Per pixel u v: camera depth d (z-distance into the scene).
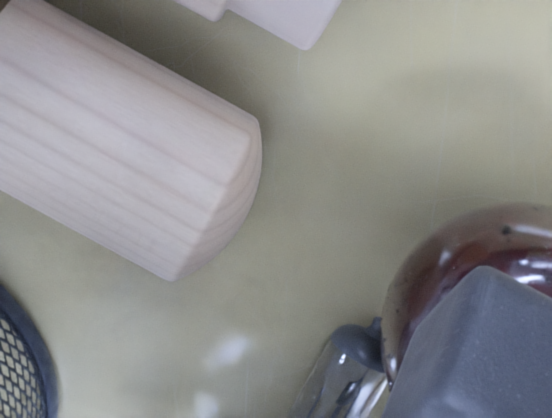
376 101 0.249
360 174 0.257
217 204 0.223
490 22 0.238
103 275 0.279
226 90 0.254
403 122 0.250
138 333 0.284
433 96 0.247
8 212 0.276
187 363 0.286
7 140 0.222
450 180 0.254
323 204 0.262
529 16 0.236
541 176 0.250
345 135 0.254
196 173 0.223
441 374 0.137
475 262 0.217
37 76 0.221
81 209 0.227
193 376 0.287
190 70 0.253
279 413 0.288
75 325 0.286
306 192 0.261
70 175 0.223
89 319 0.285
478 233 0.223
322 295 0.271
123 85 0.225
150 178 0.222
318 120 0.253
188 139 0.224
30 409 0.300
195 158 0.223
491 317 0.142
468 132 0.249
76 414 0.298
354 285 0.269
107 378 0.292
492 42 0.239
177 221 0.224
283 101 0.253
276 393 0.285
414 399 0.141
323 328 0.275
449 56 0.242
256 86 0.252
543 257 0.215
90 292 0.282
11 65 0.220
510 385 0.137
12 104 0.220
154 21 0.250
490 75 0.243
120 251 0.235
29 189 0.229
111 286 0.280
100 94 0.223
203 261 0.234
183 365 0.286
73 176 0.223
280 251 0.268
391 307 0.232
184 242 0.225
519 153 0.249
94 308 0.283
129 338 0.285
